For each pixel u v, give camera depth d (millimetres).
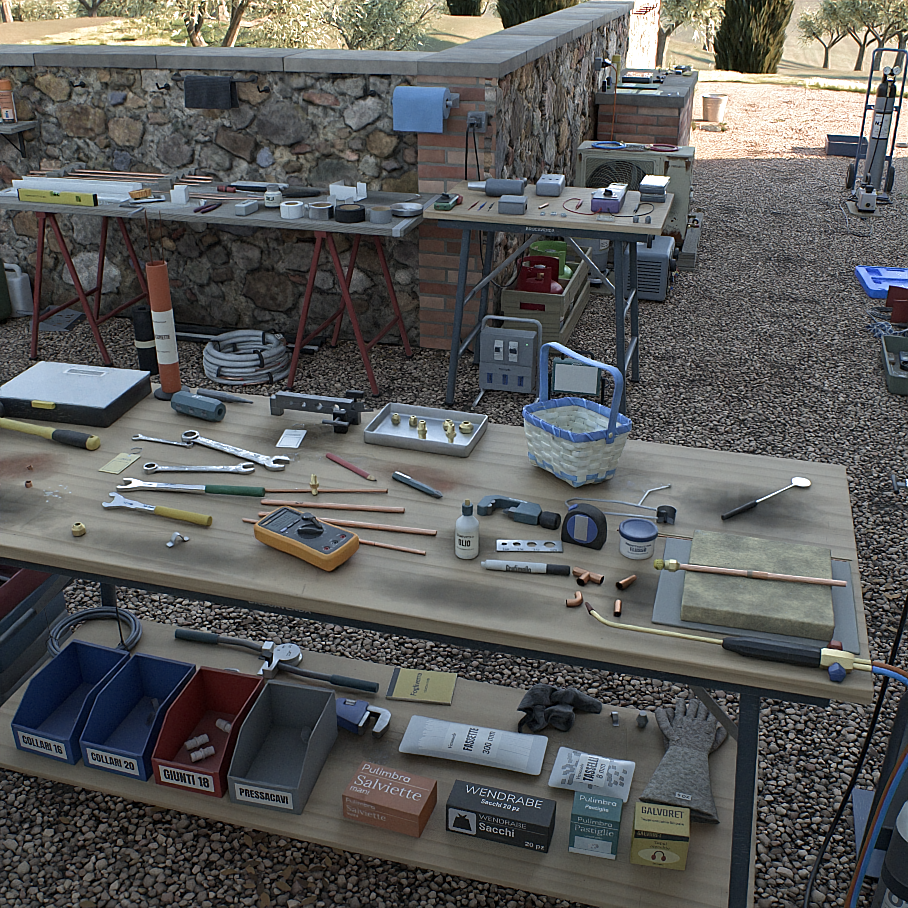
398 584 1643
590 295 5669
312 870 2178
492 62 4278
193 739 2179
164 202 4408
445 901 2122
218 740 2206
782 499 1888
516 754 2143
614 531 1788
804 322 5293
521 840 1942
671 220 6035
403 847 1952
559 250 5139
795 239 6726
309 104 4597
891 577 3191
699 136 10130
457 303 4131
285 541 1692
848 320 5312
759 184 8209
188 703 2196
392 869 2189
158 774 2081
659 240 5653
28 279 5333
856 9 41087
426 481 1950
